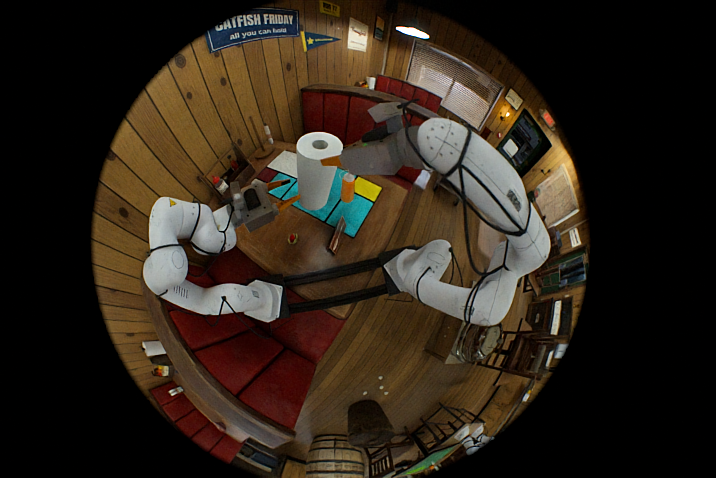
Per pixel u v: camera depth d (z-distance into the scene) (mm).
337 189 742
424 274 285
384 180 774
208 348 307
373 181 769
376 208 715
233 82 291
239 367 342
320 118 985
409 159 191
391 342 1151
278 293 532
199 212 215
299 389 410
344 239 662
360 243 658
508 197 74
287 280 569
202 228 228
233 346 439
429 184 1731
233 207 329
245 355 440
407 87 1281
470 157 93
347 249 649
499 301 113
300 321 808
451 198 1684
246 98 472
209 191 693
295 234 665
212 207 712
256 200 361
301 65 513
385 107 143
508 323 1035
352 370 1055
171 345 169
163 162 246
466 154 95
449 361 692
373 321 1221
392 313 1244
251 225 365
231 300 273
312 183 402
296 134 1151
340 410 845
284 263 623
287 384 410
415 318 1222
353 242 659
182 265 143
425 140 123
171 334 190
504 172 68
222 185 615
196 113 259
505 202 80
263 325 784
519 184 59
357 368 1062
